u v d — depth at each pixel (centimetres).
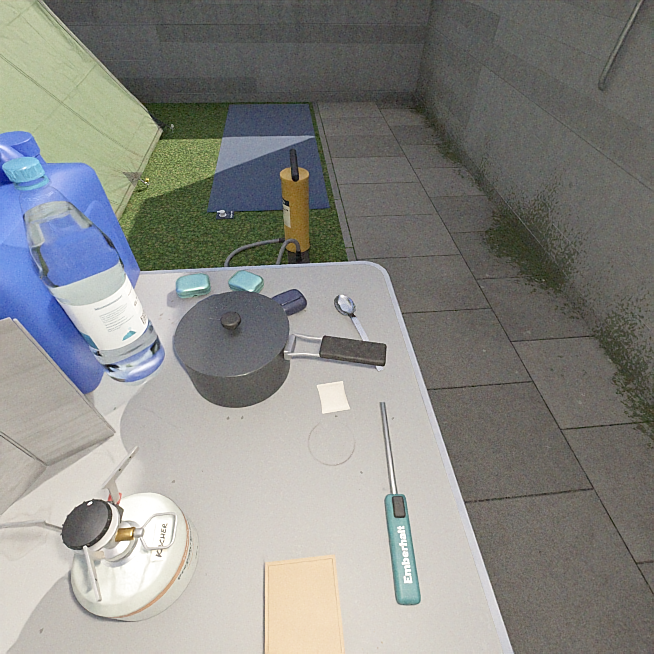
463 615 39.0
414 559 40.7
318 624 33.6
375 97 354.0
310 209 221.7
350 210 222.1
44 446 45.7
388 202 229.4
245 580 40.6
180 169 252.3
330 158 269.3
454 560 42.3
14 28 212.1
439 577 41.2
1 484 43.0
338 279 74.7
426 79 324.8
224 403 53.2
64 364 49.4
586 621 93.4
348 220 214.5
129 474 47.9
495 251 197.7
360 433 52.5
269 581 35.6
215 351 49.6
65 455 48.7
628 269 141.5
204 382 50.2
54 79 223.4
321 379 58.5
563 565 101.4
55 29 233.9
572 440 126.1
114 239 62.5
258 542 43.1
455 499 46.8
